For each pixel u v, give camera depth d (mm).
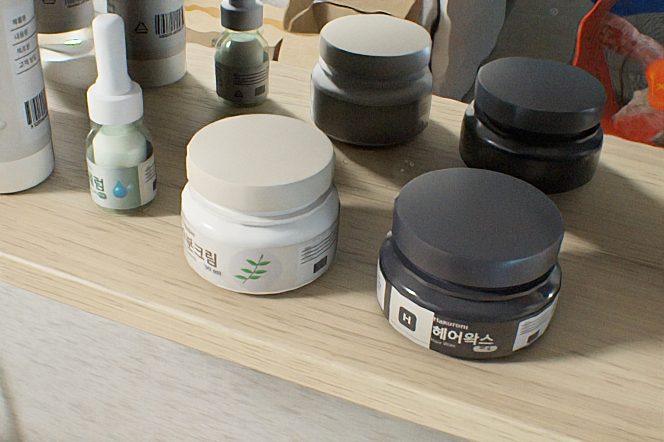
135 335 567
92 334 586
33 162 395
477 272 299
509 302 309
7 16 352
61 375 629
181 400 586
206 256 340
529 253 301
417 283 315
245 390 553
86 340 592
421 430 510
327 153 339
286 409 548
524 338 319
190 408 587
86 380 619
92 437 658
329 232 345
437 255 301
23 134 384
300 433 555
